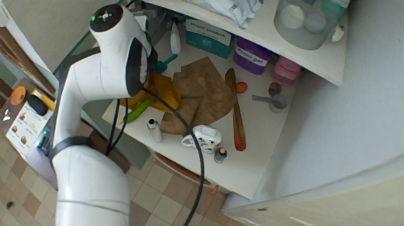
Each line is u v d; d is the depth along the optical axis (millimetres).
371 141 221
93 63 397
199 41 954
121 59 391
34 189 1552
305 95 713
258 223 1066
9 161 1630
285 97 909
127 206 300
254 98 855
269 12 472
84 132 918
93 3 544
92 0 534
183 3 475
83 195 256
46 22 430
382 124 209
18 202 1488
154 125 695
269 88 903
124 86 403
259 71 917
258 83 932
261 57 838
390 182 164
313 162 392
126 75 395
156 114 870
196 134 698
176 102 835
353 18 448
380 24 282
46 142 877
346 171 254
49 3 408
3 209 1439
